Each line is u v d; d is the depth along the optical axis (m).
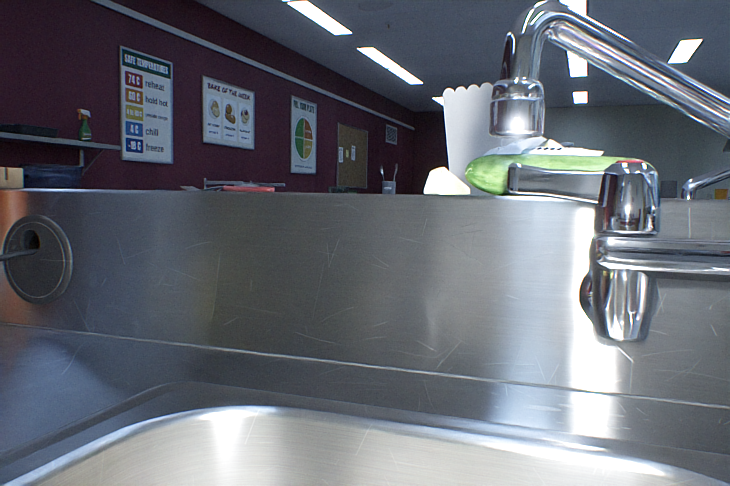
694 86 0.300
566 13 0.271
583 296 0.448
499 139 0.706
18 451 0.330
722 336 0.426
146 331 0.592
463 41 6.552
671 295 0.435
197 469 0.397
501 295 0.476
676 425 0.394
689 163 10.466
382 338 0.511
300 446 0.403
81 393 0.436
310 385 0.463
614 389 0.452
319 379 0.479
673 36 6.213
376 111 9.926
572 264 0.456
